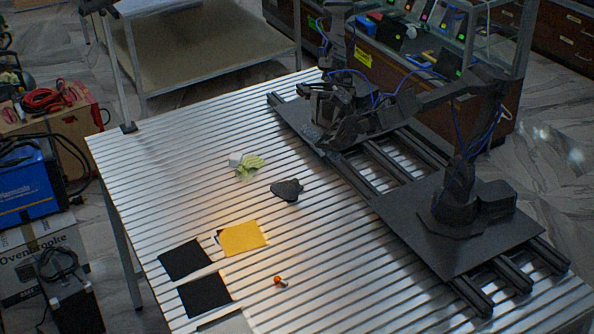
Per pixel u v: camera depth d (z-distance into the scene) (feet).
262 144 7.281
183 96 14.406
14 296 9.338
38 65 16.046
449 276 5.267
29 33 17.747
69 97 10.903
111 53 7.058
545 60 15.091
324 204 6.347
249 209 6.333
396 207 6.023
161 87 13.215
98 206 11.257
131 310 9.236
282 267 5.650
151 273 5.658
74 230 9.367
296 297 5.353
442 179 6.348
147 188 6.708
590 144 12.175
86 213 11.110
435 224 5.758
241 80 14.919
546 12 14.569
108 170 6.990
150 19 16.234
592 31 13.619
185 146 7.351
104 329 8.729
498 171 11.598
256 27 15.530
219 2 16.996
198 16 16.260
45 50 16.770
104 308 9.289
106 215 11.042
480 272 5.498
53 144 10.843
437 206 5.723
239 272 5.621
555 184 11.216
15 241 9.039
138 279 9.743
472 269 5.531
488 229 5.717
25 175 8.908
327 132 5.164
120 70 15.618
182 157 7.141
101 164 7.089
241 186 6.649
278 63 15.562
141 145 7.372
